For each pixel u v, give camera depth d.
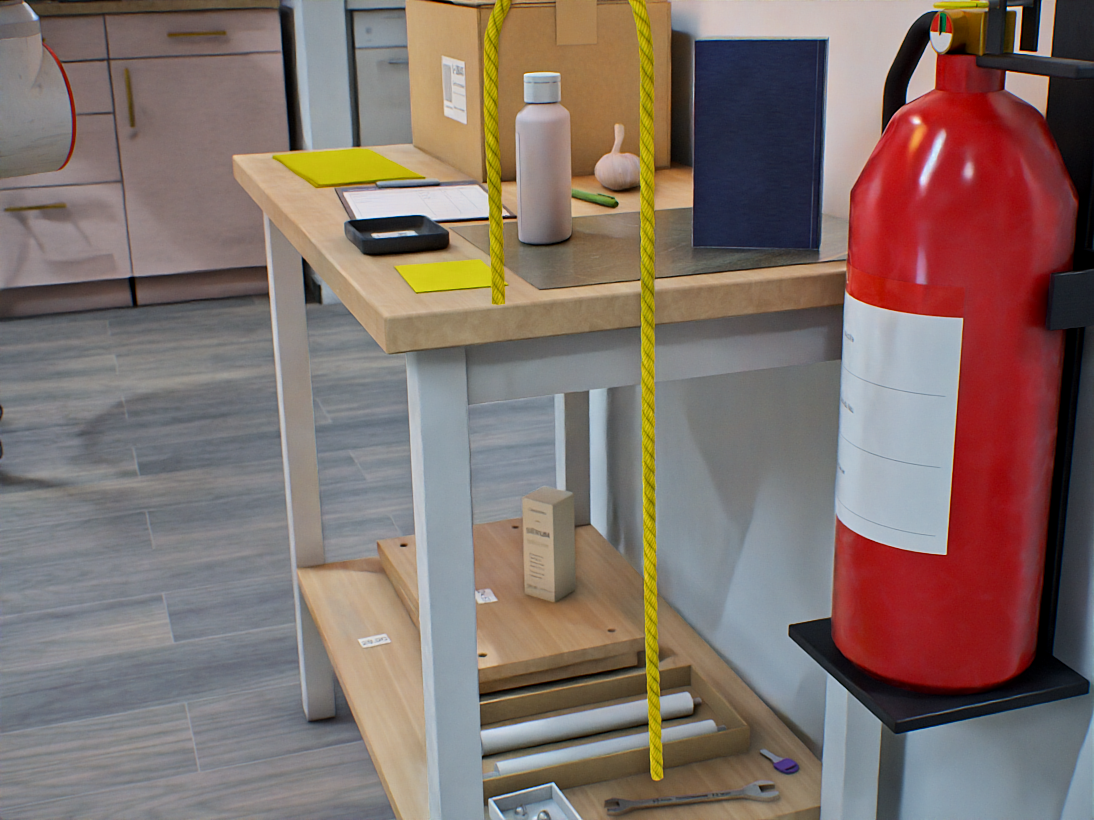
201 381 3.695
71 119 1.264
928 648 1.089
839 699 1.380
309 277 4.626
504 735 1.537
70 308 4.414
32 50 1.231
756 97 1.237
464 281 1.180
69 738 2.056
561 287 1.155
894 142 1.028
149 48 4.216
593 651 1.684
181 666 2.253
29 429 3.359
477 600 1.802
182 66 4.260
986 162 0.989
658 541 1.989
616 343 1.193
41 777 1.962
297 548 2.005
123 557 2.654
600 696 1.639
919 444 1.044
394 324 1.085
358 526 2.771
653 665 1.010
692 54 1.699
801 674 1.619
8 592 2.521
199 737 2.052
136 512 2.860
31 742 2.048
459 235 1.365
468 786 1.259
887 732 1.451
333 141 4.305
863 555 1.102
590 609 1.773
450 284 1.171
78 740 2.051
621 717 1.575
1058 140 1.086
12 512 2.873
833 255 1.245
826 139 1.428
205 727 2.078
